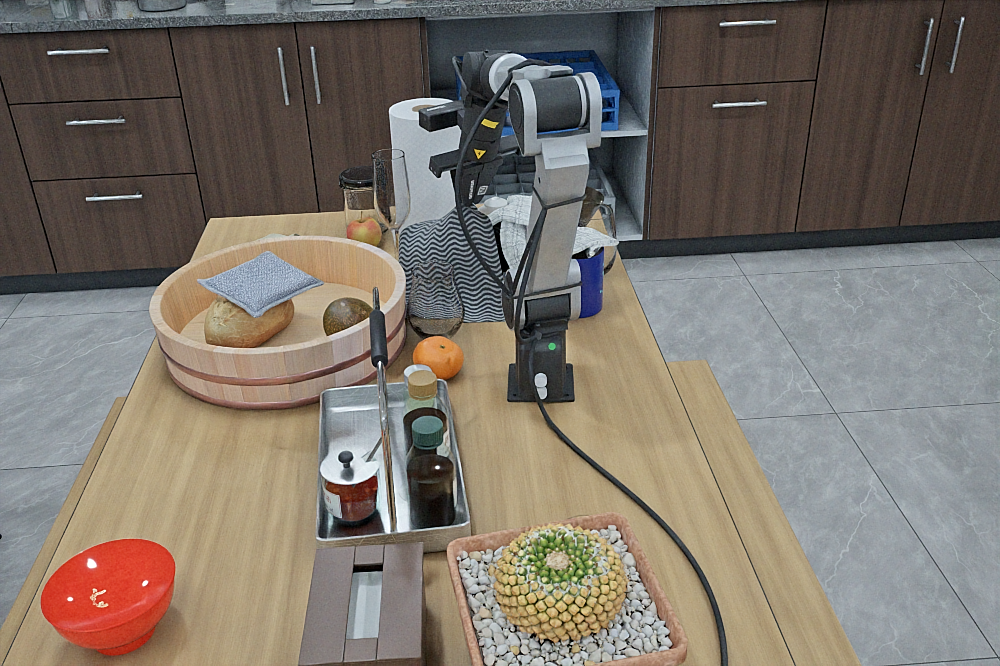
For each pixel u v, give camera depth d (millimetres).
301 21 2752
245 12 2742
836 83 2996
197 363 1252
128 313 3079
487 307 1491
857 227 3253
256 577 1008
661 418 1237
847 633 1878
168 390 1322
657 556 1020
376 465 1057
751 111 3019
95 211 3011
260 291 1316
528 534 839
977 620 1899
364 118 2931
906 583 1988
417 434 1001
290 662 910
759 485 1593
